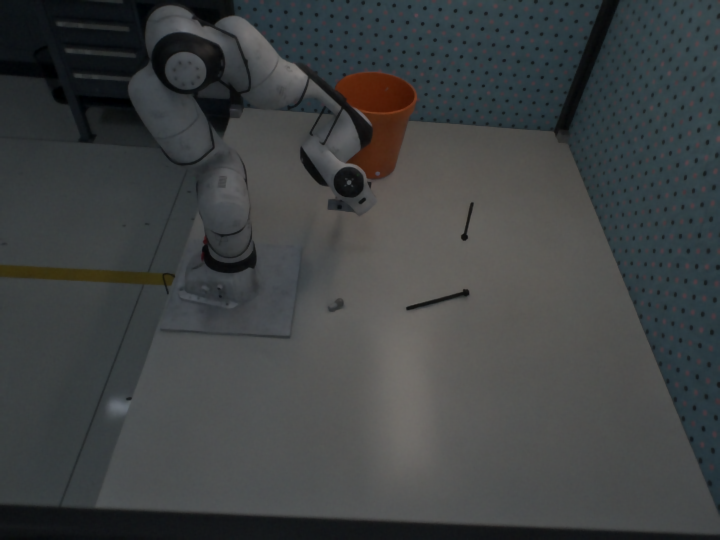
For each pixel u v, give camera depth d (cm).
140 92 99.8
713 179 125.3
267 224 166.9
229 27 98.7
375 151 175.9
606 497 117.2
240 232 127.2
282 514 109.6
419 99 206.9
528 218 178.6
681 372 132.4
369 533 28.2
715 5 128.5
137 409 122.5
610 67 179.6
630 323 151.3
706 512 116.7
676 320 135.7
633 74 164.4
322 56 195.1
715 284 122.3
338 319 144.2
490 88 203.2
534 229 175.1
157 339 135.6
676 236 137.9
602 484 119.1
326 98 115.8
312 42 191.4
